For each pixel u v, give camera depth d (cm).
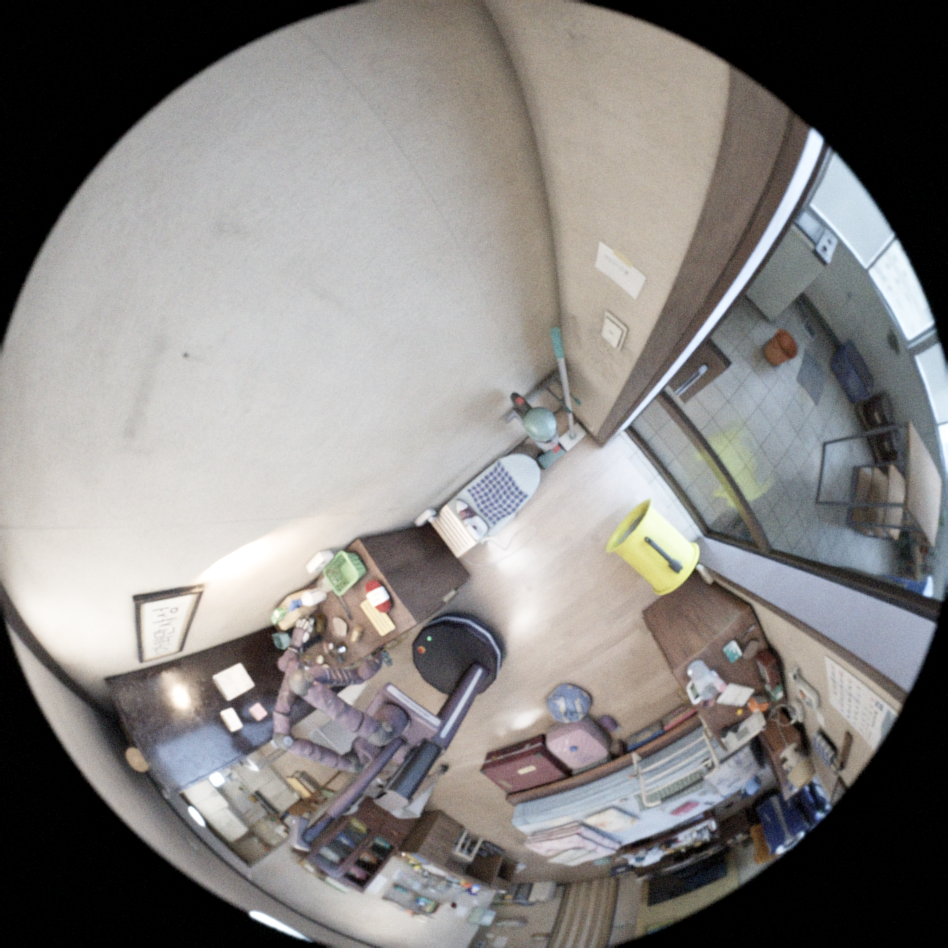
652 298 41.5
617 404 98.7
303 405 49.0
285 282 28.2
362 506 105.9
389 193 25.8
